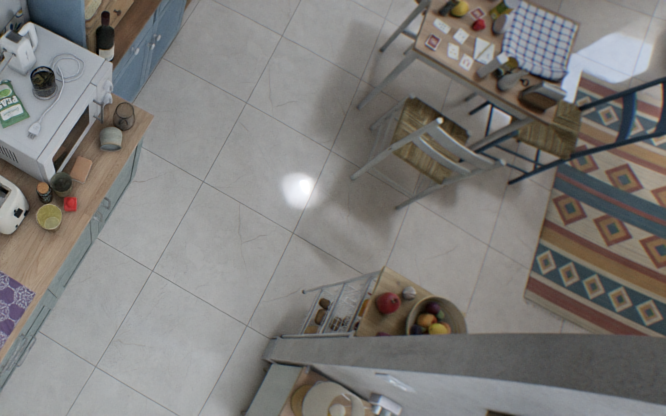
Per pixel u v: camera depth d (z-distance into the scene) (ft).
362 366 4.894
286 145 9.322
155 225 8.875
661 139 9.360
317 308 8.419
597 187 9.044
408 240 8.761
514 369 2.940
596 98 9.663
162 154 9.267
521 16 7.328
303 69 9.818
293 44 9.995
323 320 7.856
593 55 10.008
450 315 5.536
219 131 9.403
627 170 9.154
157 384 8.077
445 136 6.454
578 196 8.988
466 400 3.835
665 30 10.187
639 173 9.133
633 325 8.224
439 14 7.379
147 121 6.417
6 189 5.505
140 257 8.709
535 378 2.758
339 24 10.167
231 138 9.362
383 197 9.013
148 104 9.568
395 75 8.120
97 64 5.661
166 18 8.115
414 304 5.732
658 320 8.253
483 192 9.036
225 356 8.202
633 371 2.308
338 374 5.898
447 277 8.542
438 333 5.254
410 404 5.177
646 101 9.633
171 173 9.158
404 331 5.637
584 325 8.226
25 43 5.133
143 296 8.512
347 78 9.768
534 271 8.538
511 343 3.079
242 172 9.162
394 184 8.392
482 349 3.314
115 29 6.718
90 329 8.351
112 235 8.825
